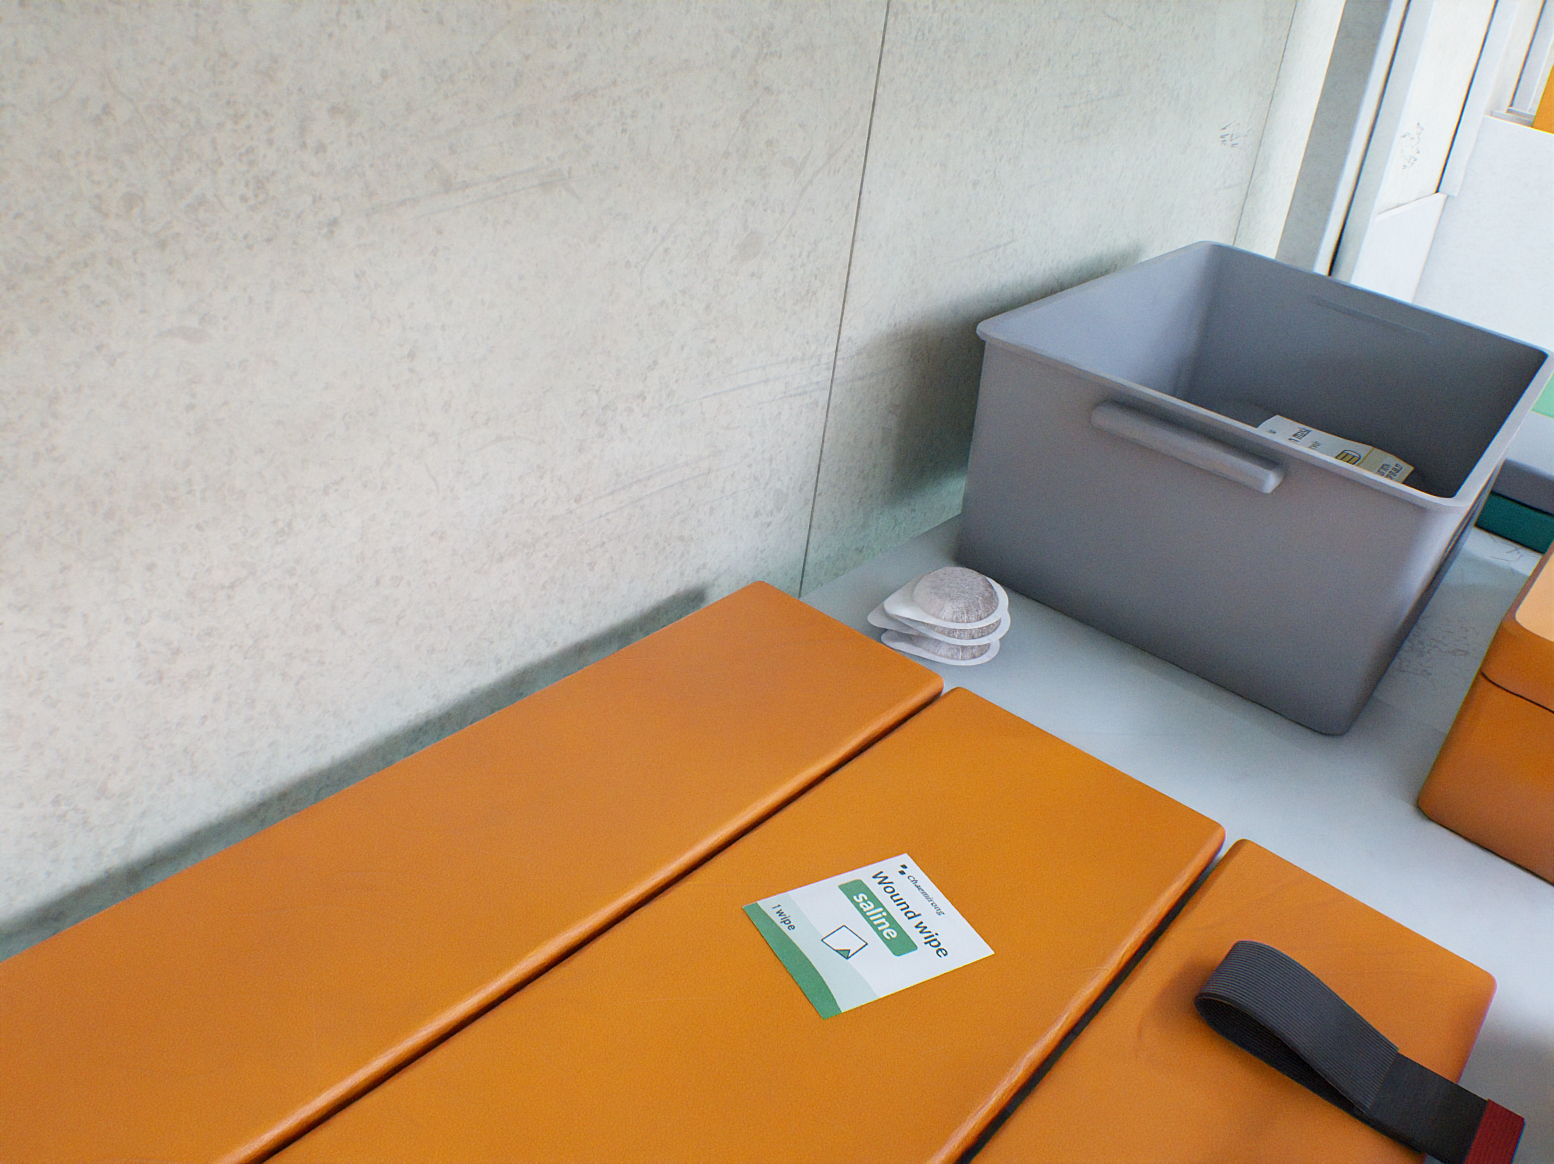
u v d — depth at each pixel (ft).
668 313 1.949
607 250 1.792
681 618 2.325
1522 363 2.728
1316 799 1.987
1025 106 2.496
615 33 1.629
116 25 1.144
